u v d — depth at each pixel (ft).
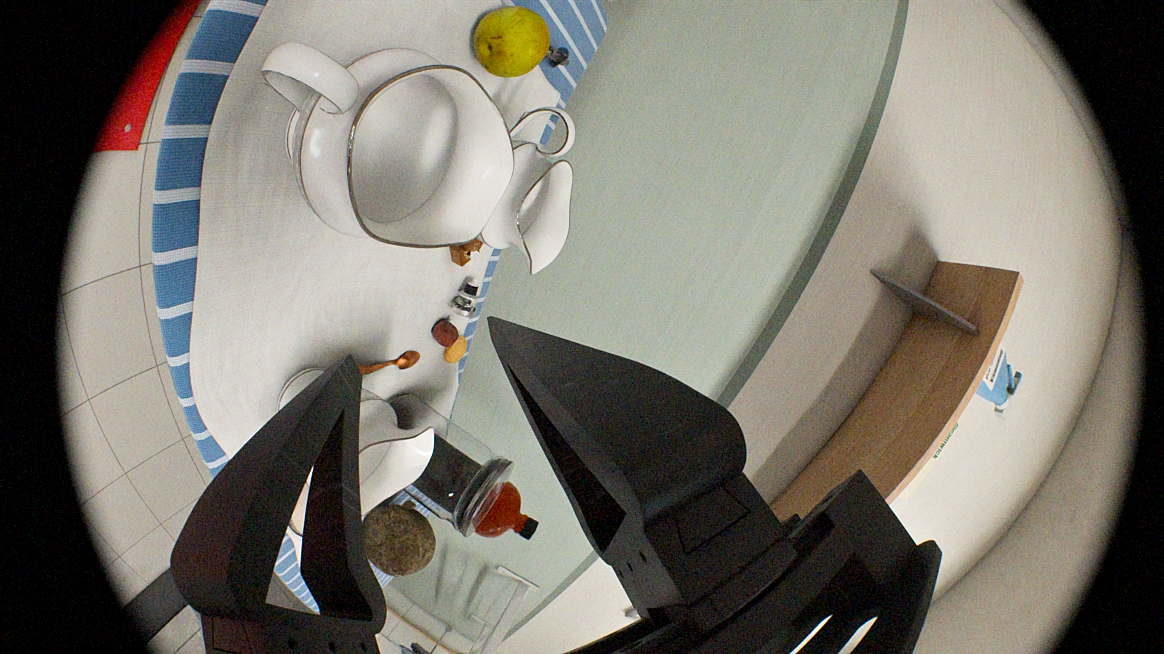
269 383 0.465
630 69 1.227
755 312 1.440
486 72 0.598
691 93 1.203
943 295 0.968
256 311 0.383
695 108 1.224
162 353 0.938
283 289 0.433
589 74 1.279
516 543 2.414
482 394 1.996
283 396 0.504
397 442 0.679
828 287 1.305
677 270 1.483
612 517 0.230
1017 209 0.690
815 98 1.036
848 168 1.104
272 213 0.336
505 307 1.771
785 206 1.259
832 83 0.974
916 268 1.120
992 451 1.117
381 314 0.774
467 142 0.417
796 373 1.463
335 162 0.245
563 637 2.920
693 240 1.423
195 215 0.183
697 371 1.598
